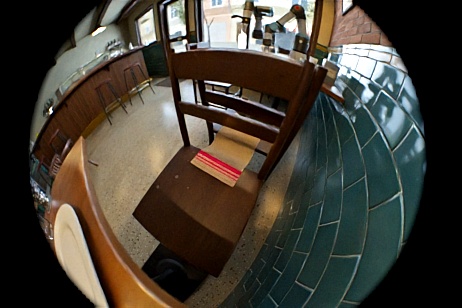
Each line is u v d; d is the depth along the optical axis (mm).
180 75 288
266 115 354
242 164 489
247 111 383
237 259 592
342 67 378
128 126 1347
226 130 589
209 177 445
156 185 417
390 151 85
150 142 1156
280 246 431
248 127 316
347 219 169
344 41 268
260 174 424
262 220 748
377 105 131
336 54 455
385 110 97
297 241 339
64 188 86
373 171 137
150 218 340
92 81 917
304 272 183
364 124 205
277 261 357
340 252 125
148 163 1001
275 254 416
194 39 1499
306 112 258
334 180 315
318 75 169
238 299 308
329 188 327
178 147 1115
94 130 1390
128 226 646
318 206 344
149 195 390
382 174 102
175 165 472
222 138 575
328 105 591
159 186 415
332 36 477
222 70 234
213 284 476
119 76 1424
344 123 347
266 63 182
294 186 736
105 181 845
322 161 477
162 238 305
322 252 183
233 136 565
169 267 502
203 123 1319
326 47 705
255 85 231
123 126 1358
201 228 338
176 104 370
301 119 283
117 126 1373
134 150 1091
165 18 1217
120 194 794
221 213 369
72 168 121
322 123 639
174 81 307
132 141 1170
